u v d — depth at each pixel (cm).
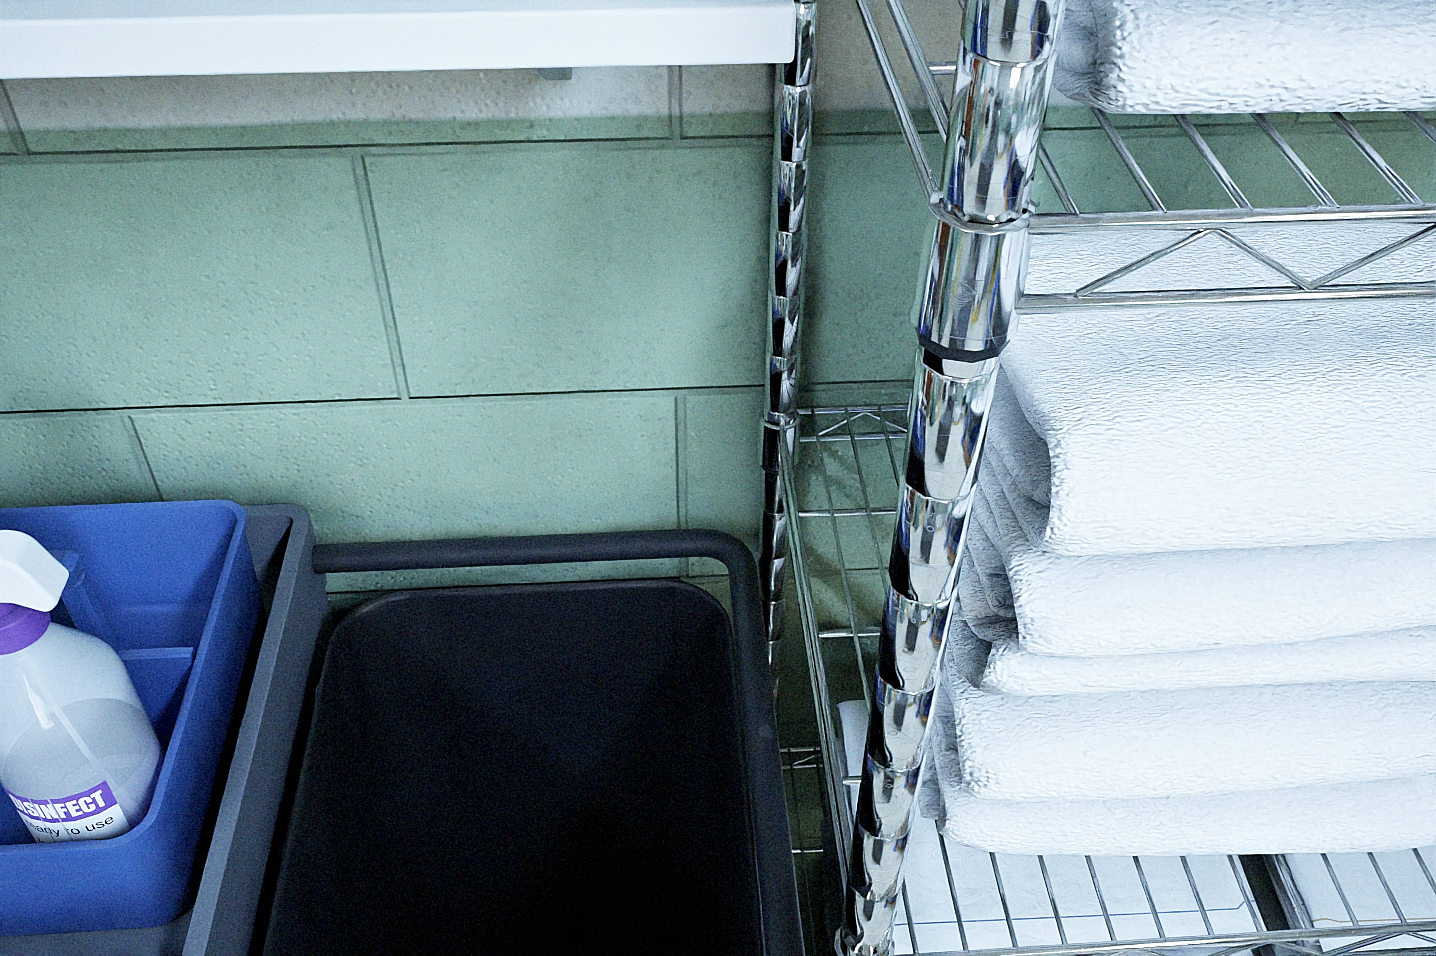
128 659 79.5
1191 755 62.1
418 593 96.6
